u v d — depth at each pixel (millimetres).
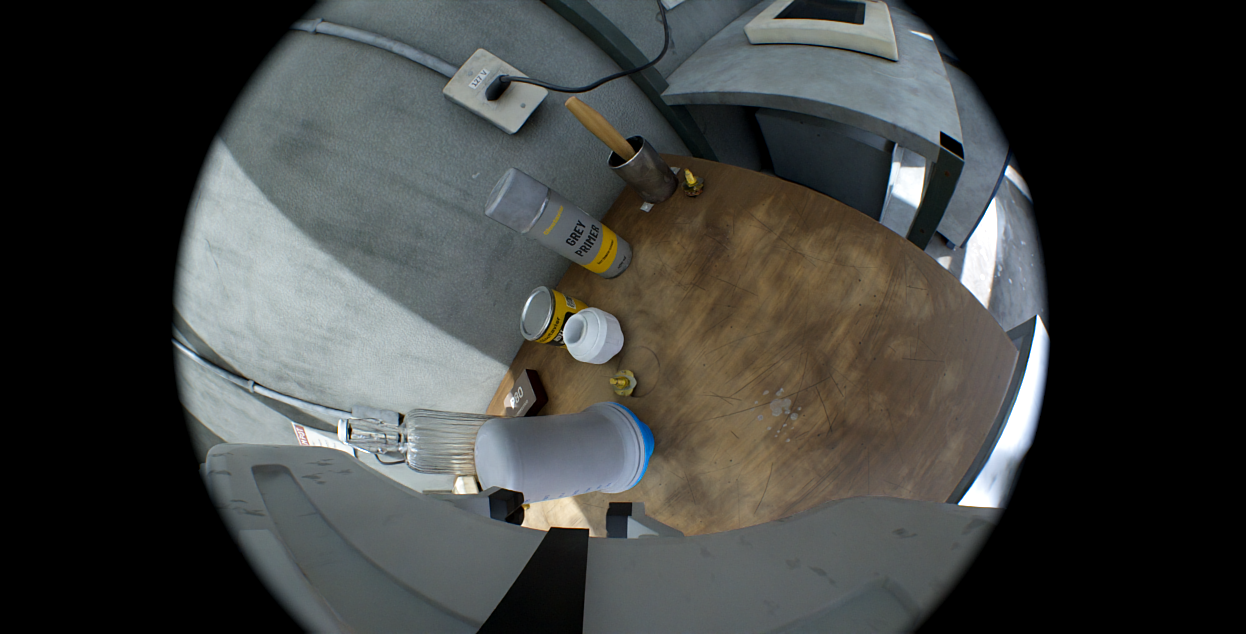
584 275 415
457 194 282
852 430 134
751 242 240
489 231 341
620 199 408
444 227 298
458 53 152
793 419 174
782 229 218
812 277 190
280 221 114
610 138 257
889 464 97
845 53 83
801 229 203
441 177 255
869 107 86
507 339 475
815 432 157
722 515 184
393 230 254
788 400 182
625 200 398
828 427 150
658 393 273
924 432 80
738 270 245
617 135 257
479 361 466
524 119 236
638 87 299
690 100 268
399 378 376
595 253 313
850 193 331
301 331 205
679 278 293
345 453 54
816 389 167
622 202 402
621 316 339
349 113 116
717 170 289
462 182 276
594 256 316
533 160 311
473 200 300
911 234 147
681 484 223
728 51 217
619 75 174
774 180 230
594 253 312
